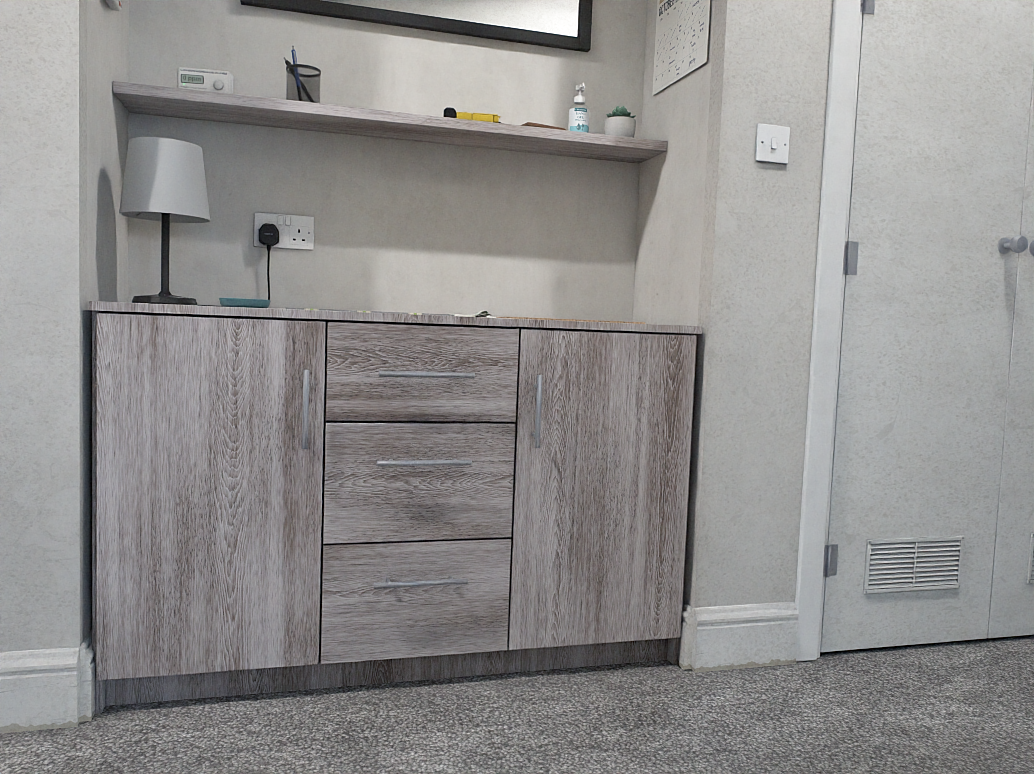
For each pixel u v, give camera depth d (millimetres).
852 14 1885
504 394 1758
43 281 1492
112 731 1537
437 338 1708
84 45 1515
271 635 1664
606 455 1834
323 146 2035
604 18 2206
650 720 1662
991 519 2137
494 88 2140
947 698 1818
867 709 1749
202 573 1618
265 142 1998
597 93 2218
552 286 2226
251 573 1644
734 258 1871
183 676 1672
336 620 1698
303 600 1676
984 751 1587
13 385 1492
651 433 1860
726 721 1670
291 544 1661
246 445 1621
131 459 1566
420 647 1752
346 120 1903
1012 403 2125
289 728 1573
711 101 1878
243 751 1484
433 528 1739
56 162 1483
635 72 2242
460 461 1705
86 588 1602
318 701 1689
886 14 1931
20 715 1521
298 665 1684
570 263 2235
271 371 1623
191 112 1883
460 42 2107
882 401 2015
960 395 2078
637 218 2277
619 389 1830
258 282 2019
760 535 1948
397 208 2097
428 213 2119
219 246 1988
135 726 1559
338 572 1691
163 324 1562
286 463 1645
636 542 1871
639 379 1841
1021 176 2075
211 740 1518
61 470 1525
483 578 1778
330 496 1674
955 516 2104
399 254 2107
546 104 2181
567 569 1830
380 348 1678
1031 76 2059
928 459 2066
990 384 2101
